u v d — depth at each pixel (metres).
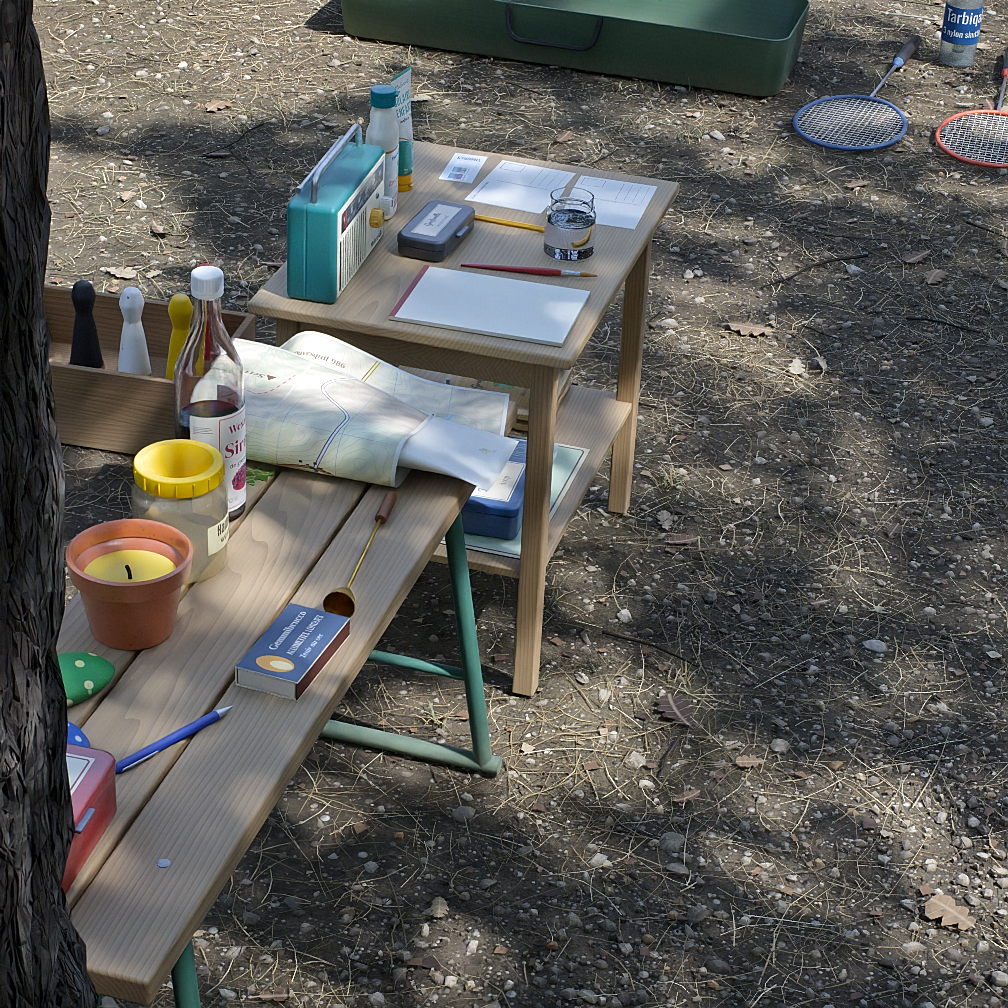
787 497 3.462
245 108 4.634
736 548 3.345
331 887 2.672
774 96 4.893
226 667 2.242
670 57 4.870
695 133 4.662
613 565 3.291
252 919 2.609
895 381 3.800
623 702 3.009
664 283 4.086
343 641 2.284
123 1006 2.492
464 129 4.653
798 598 3.238
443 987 2.542
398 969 2.553
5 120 1.045
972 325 4.002
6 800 1.188
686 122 4.746
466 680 2.780
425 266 2.897
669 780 2.874
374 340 2.818
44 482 1.166
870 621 3.200
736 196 4.431
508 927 2.631
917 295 4.095
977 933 2.660
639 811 2.819
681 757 2.915
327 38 5.068
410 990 2.536
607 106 4.800
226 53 4.961
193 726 2.144
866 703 3.022
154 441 3.459
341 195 2.778
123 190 4.320
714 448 3.591
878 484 3.521
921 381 3.801
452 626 3.137
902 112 4.793
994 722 3.003
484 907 2.657
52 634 1.211
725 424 3.647
